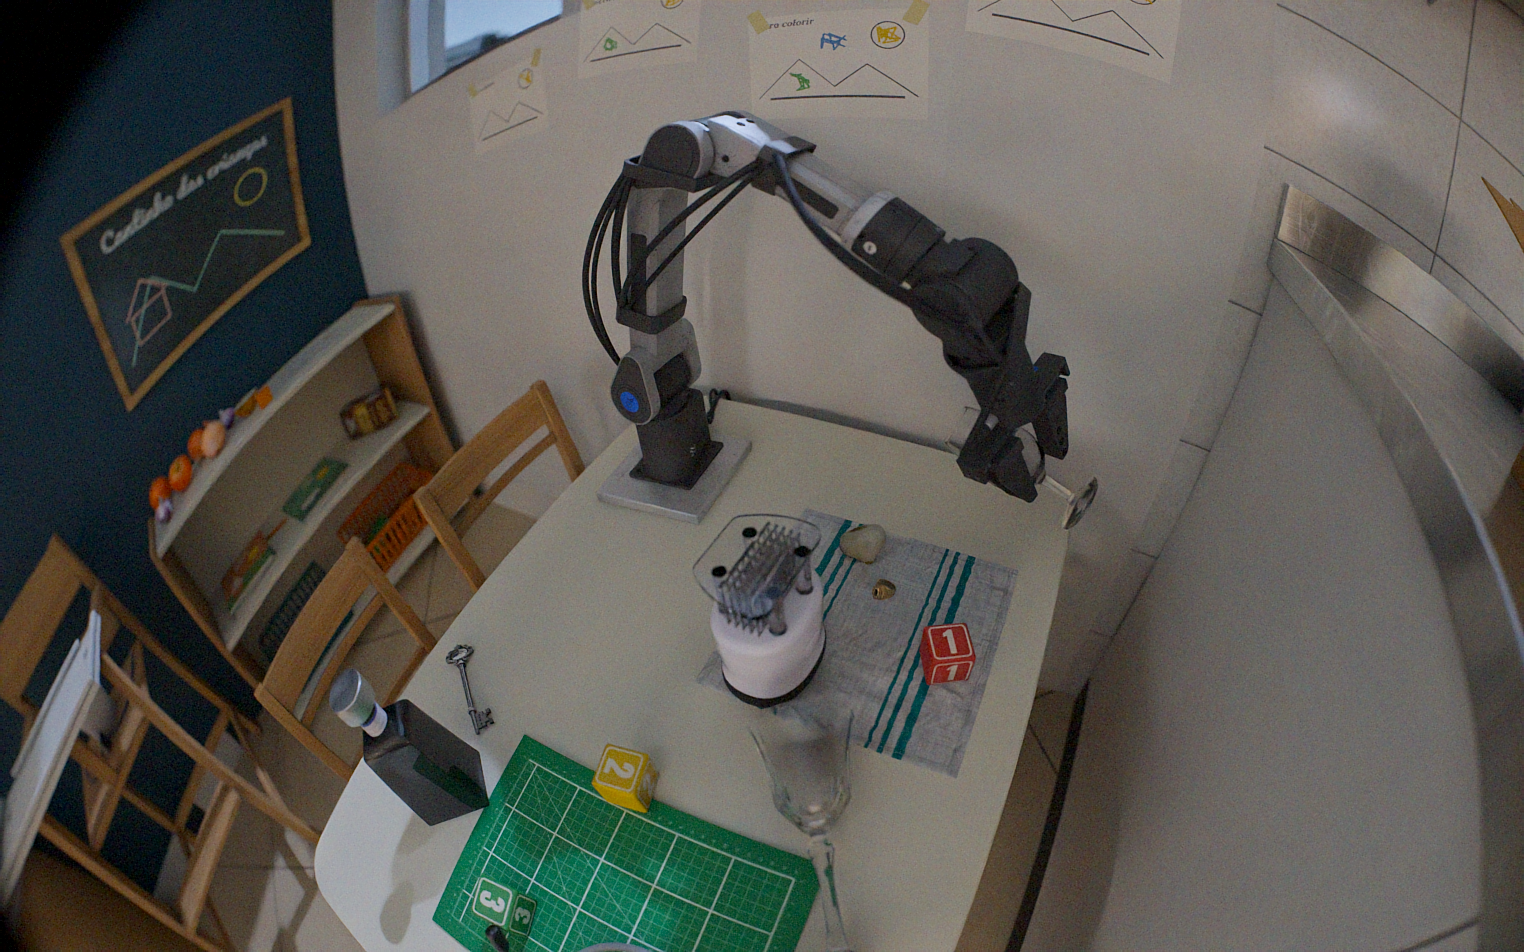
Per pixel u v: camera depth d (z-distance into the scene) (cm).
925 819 45.3
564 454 82.0
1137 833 49.4
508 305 88.9
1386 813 15.9
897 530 66.4
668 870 41.2
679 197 44.5
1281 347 42.1
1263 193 38.8
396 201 74.9
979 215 55.4
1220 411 59.7
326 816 78.0
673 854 42.1
